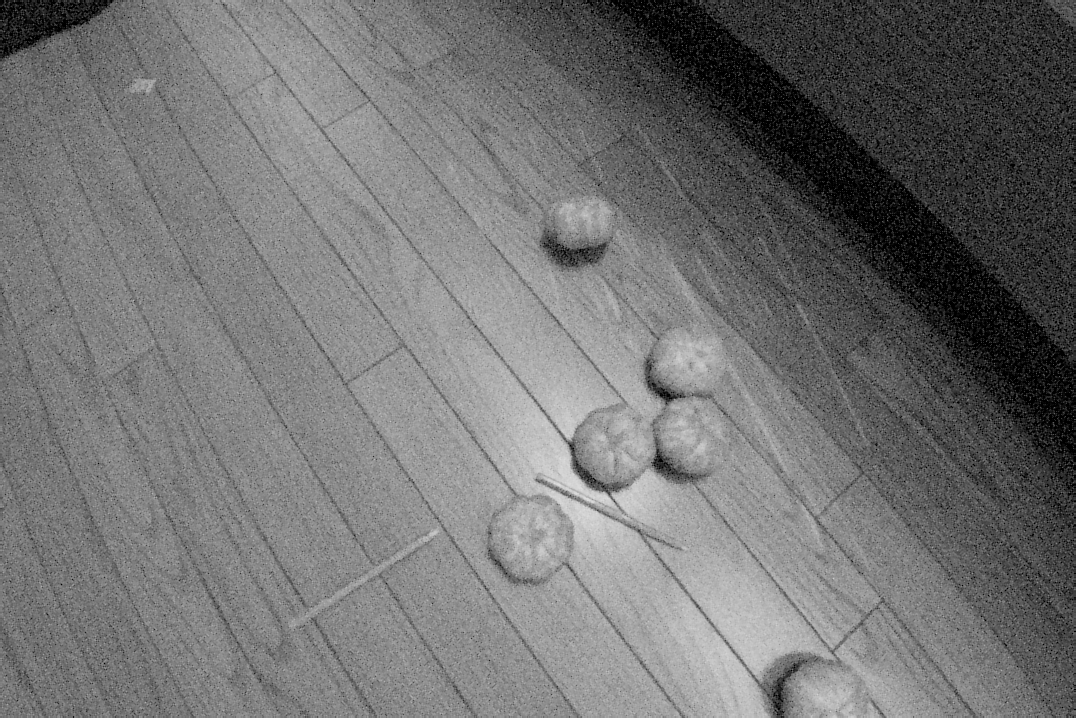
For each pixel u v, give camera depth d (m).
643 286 0.488
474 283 0.489
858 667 0.391
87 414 0.451
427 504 0.430
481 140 0.537
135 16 0.603
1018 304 0.413
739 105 0.544
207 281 0.490
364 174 0.525
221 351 0.469
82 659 0.389
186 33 0.590
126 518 0.424
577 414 0.452
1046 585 0.406
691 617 0.404
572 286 0.488
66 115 0.556
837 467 0.439
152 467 0.437
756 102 0.524
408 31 0.584
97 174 0.529
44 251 0.502
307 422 0.450
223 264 0.495
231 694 0.385
